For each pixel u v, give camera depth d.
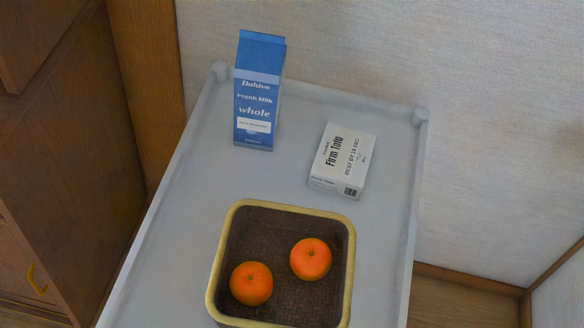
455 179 1.349
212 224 0.929
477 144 1.236
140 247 0.873
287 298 0.856
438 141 1.257
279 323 0.832
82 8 1.056
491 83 1.092
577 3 0.919
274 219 0.916
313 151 1.035
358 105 1.103
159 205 0.922
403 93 1.167
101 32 1.158
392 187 1.002
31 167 1.011
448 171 1.332
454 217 1.474
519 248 1.518
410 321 1.656
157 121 1.422
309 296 0.861
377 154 1.043
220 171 0.992
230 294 0.852
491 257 1.585
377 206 0.976
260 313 0.839
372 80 1.158
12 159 0.944
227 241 0.869
